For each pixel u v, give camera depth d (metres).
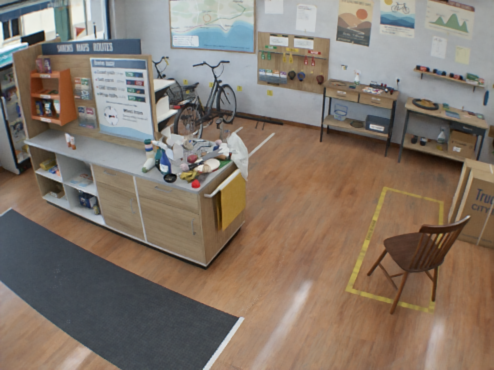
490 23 3.918
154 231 3.343
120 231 3.615
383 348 2.549
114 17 6.290
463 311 2.769
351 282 3.178
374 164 5.034
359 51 5.072
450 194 4.379
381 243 3.618
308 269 3.337
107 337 2.631
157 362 2.472
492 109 4.493
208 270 3.332
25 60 3.377
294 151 5.342
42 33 5.023
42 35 5.038
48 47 3.373
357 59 5.147
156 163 3.109
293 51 5.516
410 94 5.027
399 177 4.737
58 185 4.243
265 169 4.896
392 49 4.828
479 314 2.712
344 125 5.365
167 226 3.220
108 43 2.995
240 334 2.727
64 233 3.726
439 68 4.627
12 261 3.283
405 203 4.218
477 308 2.774
